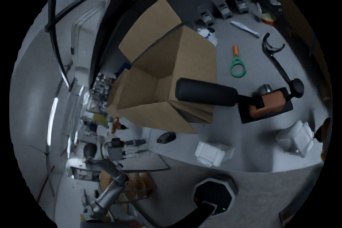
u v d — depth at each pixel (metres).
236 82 0.279
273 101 0.141
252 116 0.192
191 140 0.342
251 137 0.206
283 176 0.401
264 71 0.209
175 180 1.381
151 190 1.565
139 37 0.338
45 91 1.203
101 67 1.235
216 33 0.390
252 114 0.181
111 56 1.016
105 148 0.309
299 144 0.052
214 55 0.265
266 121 0.185
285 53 0.142
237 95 0.139
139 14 0.525
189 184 1.198
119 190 0.398
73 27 0.246
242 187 0.715
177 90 0.134
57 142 1.942
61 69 0.483
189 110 0.218
